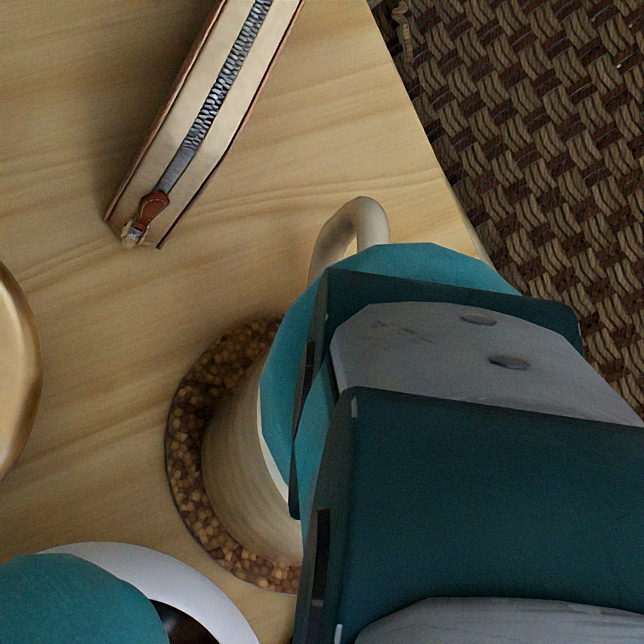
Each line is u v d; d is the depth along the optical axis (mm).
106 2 529
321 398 85
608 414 71
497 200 817
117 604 132
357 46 552
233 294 504
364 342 83
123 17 529
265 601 471
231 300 503
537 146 789
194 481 472
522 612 53
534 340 85
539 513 58
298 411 97
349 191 530
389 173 537
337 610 55
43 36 517
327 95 541
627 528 58
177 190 447
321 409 83
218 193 516
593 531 58
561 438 62
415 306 90
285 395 106
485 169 823
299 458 85
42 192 498
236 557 467
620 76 746
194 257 505
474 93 814
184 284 501
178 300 498
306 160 530
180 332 494
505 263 821
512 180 808
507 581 56
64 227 496
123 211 481
